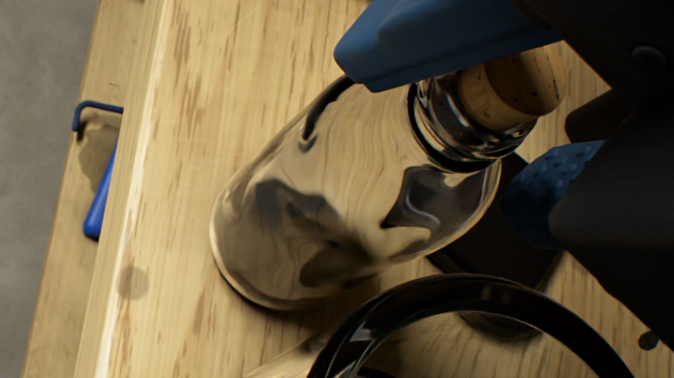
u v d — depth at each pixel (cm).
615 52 9.2
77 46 124.9
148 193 23.4
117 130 102.3
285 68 25.3
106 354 22.1
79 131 101.2
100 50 104.4
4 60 121.9
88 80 103.0
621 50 9.1
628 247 8.5
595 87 27.6
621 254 8.7
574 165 15.8
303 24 25.8
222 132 24.3
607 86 27.8
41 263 115.8
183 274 23.0
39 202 117.8
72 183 99.4
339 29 26.0
